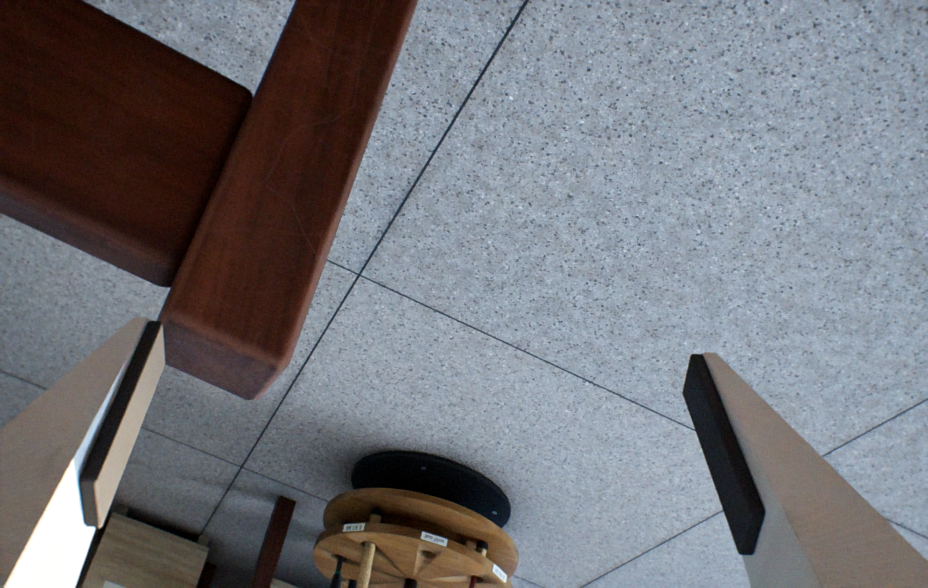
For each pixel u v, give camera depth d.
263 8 1.403
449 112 1.486
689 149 1.446
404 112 1.505
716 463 0.132
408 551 2.263
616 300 1.756
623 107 1.410
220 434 2.505
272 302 0.266
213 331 0.257
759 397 0.136
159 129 0.279
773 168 1.442
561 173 1.538
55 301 2.156
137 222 0.267
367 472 2.466
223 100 0.291
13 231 1.976
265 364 0.262
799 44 1.270
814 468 0.122
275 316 0.265
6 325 2.286
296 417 2.350
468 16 1.342
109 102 0.275
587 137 1.469
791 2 1.226
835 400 1.857
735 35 1.279
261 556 2.628
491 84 1.427
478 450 2.294
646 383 1.940
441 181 1.608
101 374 0.125
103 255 0.271
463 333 1.934
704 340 1.795
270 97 0.287
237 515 2.905
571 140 1.480
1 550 0.096
